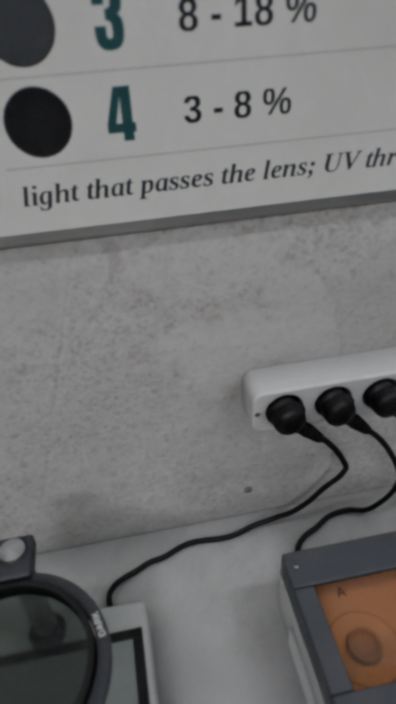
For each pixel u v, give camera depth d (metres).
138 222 0.423
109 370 0.513
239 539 0.661
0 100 0.355
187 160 0.402
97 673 0.369
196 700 0.519
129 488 0.618
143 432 0.570
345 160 0.425
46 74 0.351
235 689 0.525
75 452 0.568
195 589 0.611
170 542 0.662
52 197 0.399
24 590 0.422
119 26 0.343
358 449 0.656
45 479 0.583
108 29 0.343
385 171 0.437
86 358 0.500
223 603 0.596
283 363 0.550
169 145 0.393
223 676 0.535
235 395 0.564
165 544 0.660
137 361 0.513
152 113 0.378
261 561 0.635
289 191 0.432
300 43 0.369
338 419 0.522
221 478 0.639
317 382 0.524
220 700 0.518
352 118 0.407
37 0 0.327
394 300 0.529
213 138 0.396
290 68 0.377
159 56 0.358
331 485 0.623
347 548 0.531
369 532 0.660
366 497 0.702
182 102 0.377
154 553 0.651
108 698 0.473
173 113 0.380
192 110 0.382
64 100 0.362
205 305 0.491
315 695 0.479
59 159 0.384
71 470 0.583
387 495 0.646
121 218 0.418
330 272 0.495
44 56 0.345
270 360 0.544
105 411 0.543
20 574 0.426
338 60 0.380
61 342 0.484
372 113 0.407
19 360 0.487
